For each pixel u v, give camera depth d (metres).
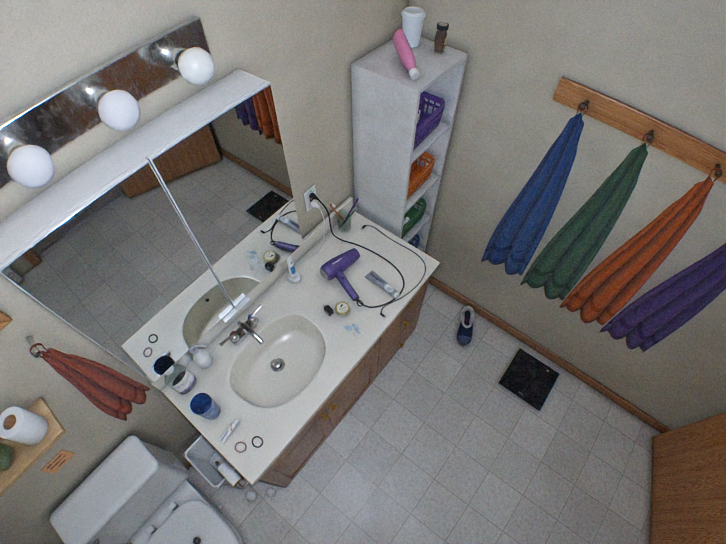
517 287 2.192
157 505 1.624
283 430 1.418
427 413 2.281
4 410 0.954
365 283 1.757
